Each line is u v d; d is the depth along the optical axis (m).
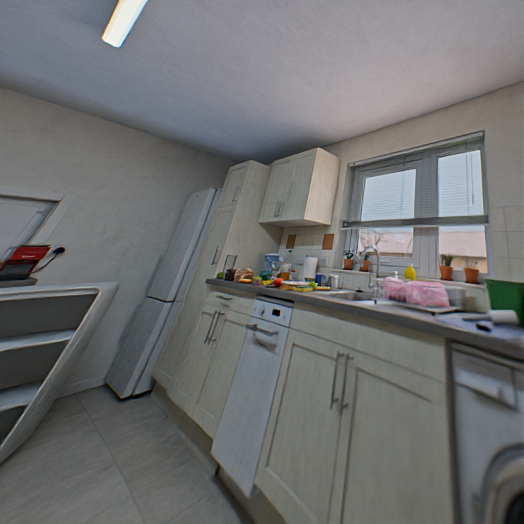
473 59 1.645
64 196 2.638
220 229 2.684
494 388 0.898
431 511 0.918
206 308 2.216
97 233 2.747
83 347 2.114
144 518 1.451
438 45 1.565
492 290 1.283
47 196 2.579
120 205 2.877
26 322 2.089
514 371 0.901
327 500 1.120
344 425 1.164
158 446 1.863
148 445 1.879
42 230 2.539
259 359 1.620
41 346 2.091
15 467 1.858
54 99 2.633
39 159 2.594
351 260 2.247
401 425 1.034
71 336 1.946
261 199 2.825
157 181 3.113
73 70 2.186
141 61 1.976
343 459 1.125
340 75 1.872
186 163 3.345
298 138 2.884
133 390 2.392
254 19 1.522
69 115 2.752
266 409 1.456
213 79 2.062
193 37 1.702
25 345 1.847
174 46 1.795
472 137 1.904
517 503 0.816
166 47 1.813
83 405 2.387
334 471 1.138
